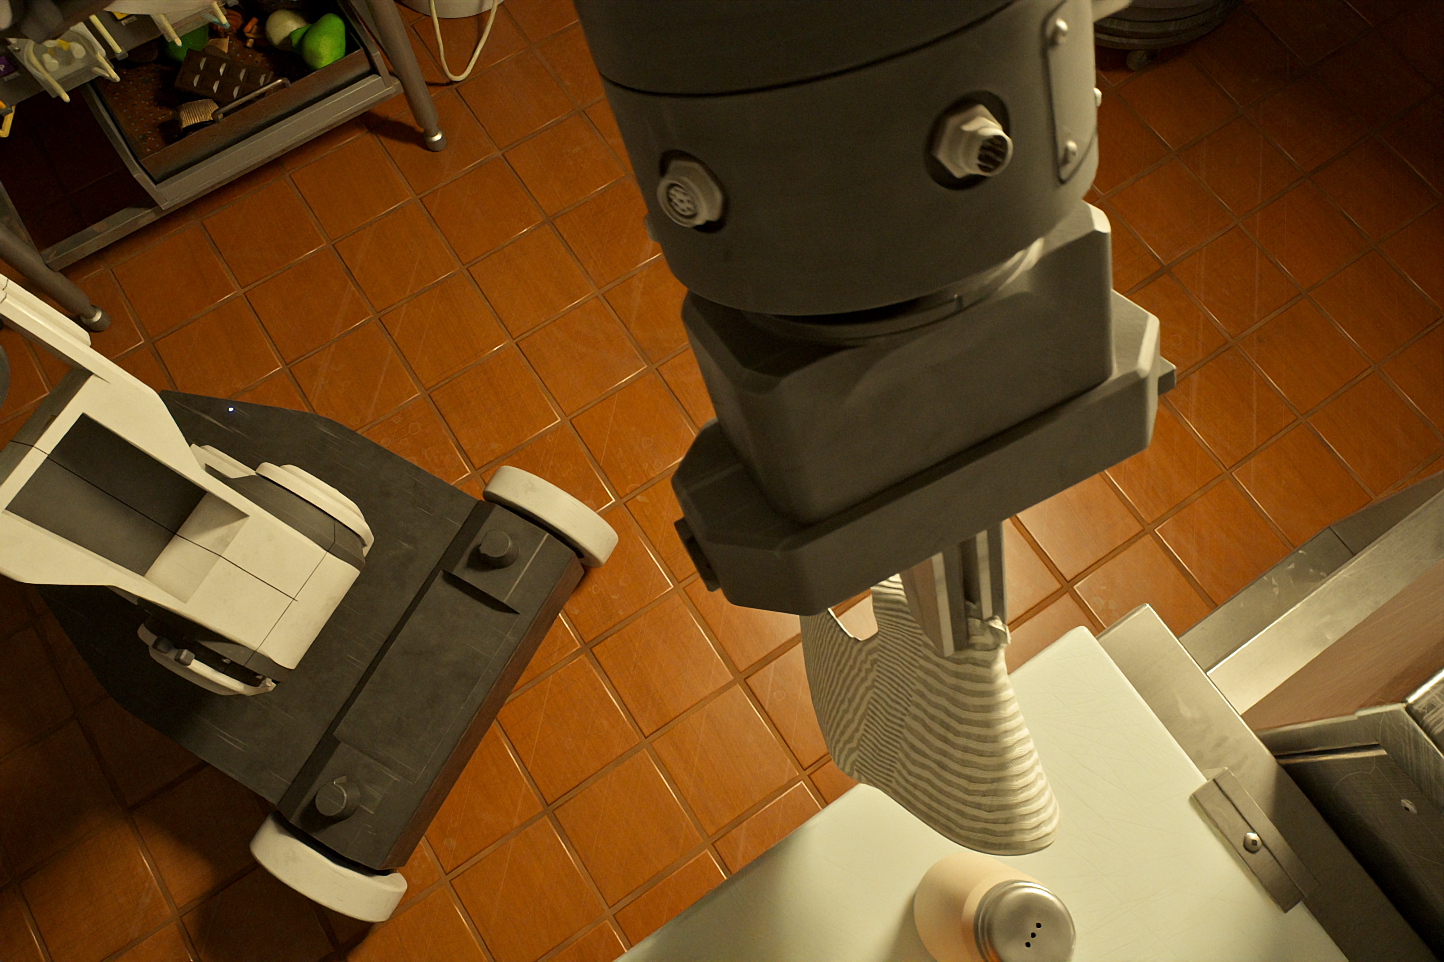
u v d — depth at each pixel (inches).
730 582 9.35
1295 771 22.55
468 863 55.69
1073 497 62.50
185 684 51.87
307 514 35.29
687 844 56.09
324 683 51.96
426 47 72.50
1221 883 20.64
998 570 10.70
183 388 64.12
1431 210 69.14
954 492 8.99
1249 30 73.73
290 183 68.92
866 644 16.92
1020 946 16.27
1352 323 66.42
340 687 51.90
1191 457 63.43
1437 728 17.77
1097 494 62.58
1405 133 71.04
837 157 6.29
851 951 20.17
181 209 68.17
